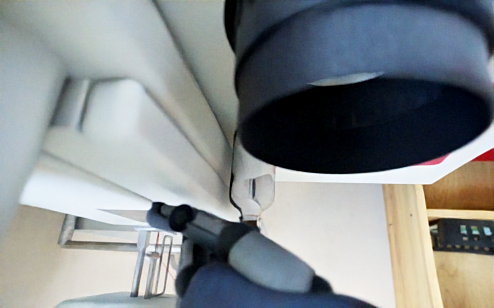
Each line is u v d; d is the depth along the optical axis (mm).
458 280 908
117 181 179
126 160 128
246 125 146
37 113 97
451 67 86
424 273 703
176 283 140
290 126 180
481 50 97
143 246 282
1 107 87
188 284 137
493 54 114
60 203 240
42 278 528
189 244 174
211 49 172
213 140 214
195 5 144
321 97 196
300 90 196
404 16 89
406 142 159
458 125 132
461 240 716
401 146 161
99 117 109
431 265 689
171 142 143
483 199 978
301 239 1036
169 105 145
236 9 142
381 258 983
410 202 786
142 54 117
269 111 178
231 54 176
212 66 187
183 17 151
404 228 829
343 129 183
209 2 142
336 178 404
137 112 113
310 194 1087
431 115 149
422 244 713
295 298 116
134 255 816
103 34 98
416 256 748
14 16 90
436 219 769
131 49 111
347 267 987
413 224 766
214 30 158
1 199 88
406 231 814
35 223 510
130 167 140
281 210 1080
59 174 155
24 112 93
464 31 94
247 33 117
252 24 115
